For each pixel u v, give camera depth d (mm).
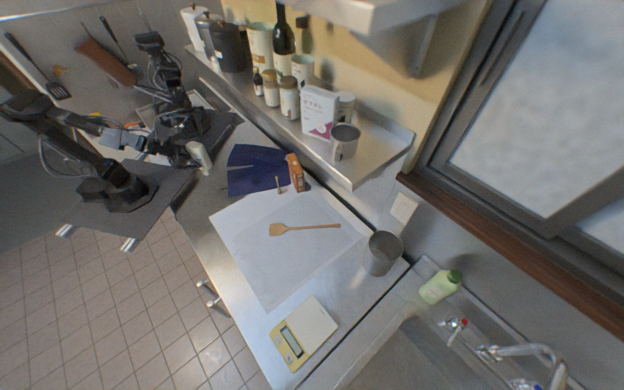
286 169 1163
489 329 703
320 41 668
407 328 880
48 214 1932
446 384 827
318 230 954
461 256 670
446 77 461
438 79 474
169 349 1367
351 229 959
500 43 397
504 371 651
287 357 666
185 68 1712
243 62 833
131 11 1360
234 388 1261
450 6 343
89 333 1413
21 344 1375
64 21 1224
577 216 451
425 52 463
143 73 1520
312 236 937
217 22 804
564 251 500
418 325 797
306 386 651
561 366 428
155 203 986
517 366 683
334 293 804
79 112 1479
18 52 1189
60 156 2358
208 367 1316
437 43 443
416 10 299
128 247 869
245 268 855
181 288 1579
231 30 744
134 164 1127
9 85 2101
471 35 403
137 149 775
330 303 784
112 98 1543
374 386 823
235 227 960
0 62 2181
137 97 1629
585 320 492
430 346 808
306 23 577
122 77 1423
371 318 757
